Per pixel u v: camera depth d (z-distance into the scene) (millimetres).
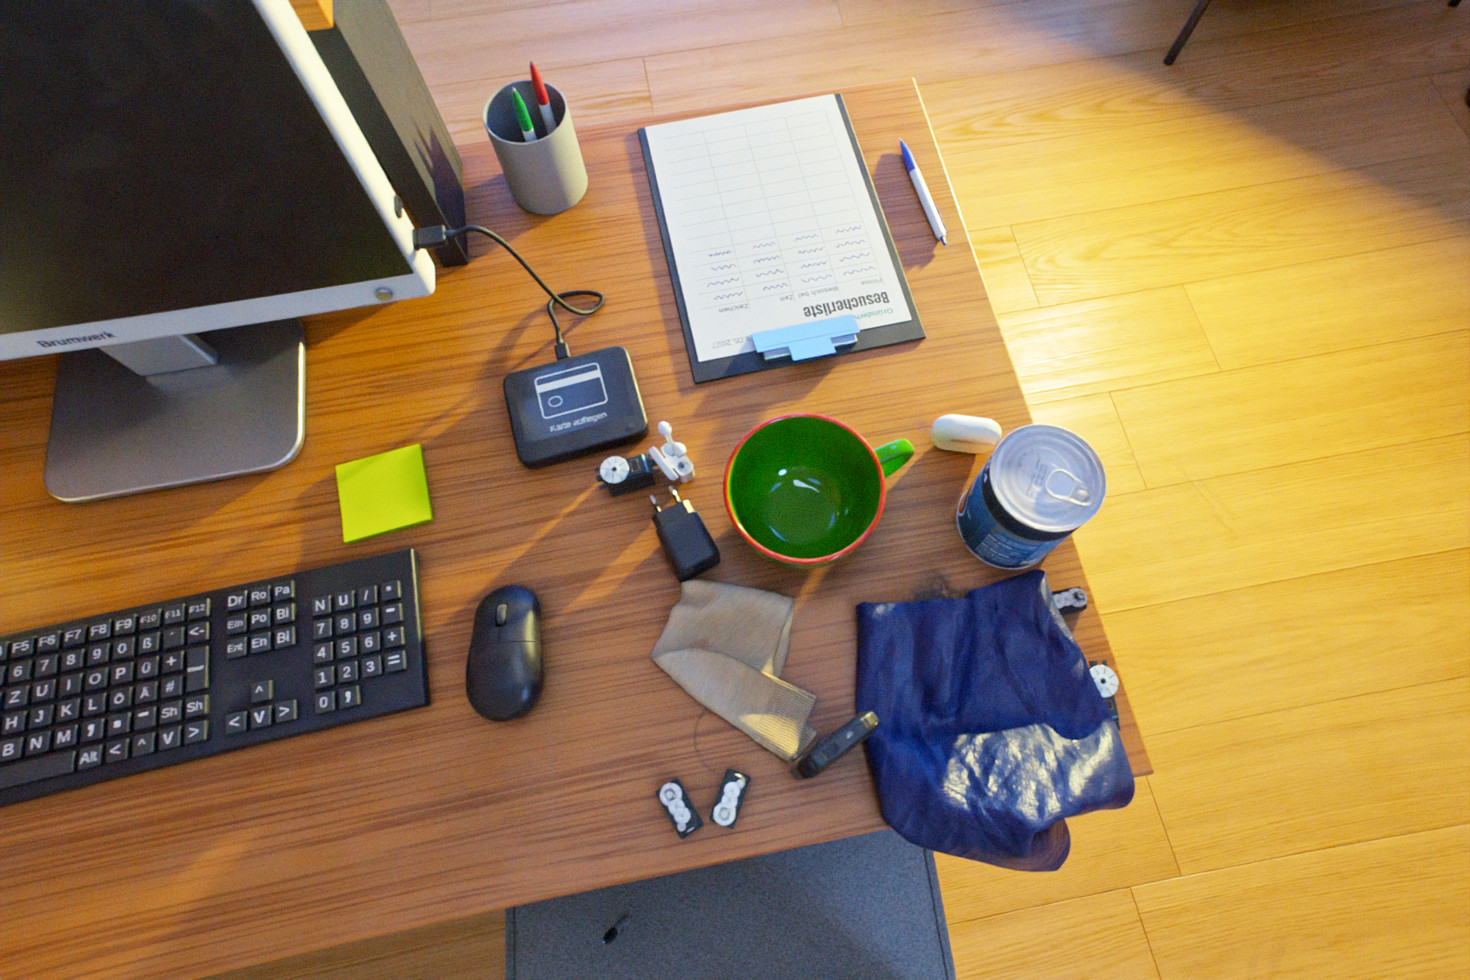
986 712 661
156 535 724
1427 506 1511
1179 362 1620
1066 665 656
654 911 858
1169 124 1835
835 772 652
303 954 1258
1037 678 660
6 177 519
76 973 606
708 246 828
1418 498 1517
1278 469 1538
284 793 647
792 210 844
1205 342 1636
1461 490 1522
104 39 457
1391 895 1285
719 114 890
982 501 648
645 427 741
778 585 706
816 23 1950
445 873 626
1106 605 1446
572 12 1965
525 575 710
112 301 619
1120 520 1502
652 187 855
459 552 717
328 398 772
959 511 720
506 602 673
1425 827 1320
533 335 795
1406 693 1393
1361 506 1511
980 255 1711
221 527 726
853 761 655
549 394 751
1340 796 1335
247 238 589
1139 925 1268
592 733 663
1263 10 1955
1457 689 1395
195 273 609
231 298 637
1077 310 1663
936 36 1933
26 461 749
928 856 892
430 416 764
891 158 872
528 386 754
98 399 758
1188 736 1367
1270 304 1667
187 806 644
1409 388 1597
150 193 544
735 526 645
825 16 1958
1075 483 620
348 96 620
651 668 681
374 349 790
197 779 651
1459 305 1663
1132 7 1963
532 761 655
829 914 856
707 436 756
